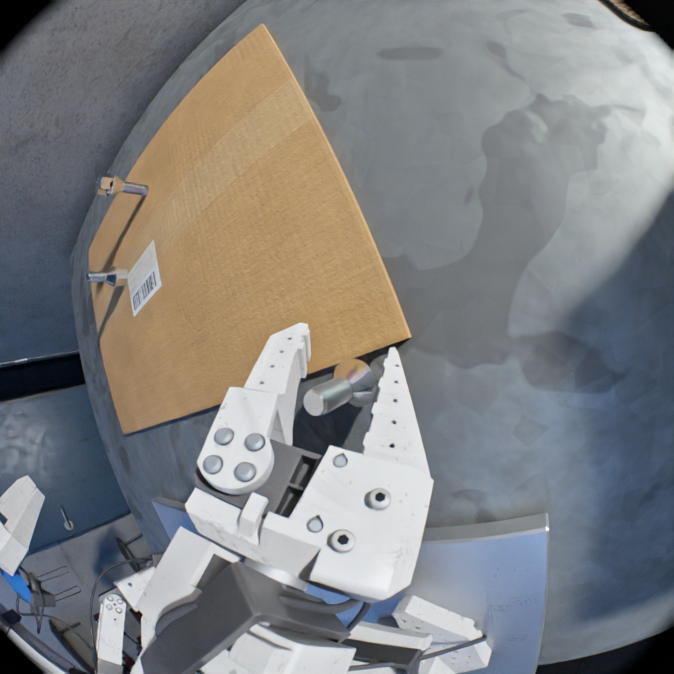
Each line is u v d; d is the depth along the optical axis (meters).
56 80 0.150
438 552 0.133
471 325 0.132
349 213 0.150
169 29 0.179
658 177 0.071
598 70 0.071
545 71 0.088
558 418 0.114
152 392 0.279
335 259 0.157
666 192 0.070
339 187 0.151
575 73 0.079
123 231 0.291
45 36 0.085
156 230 0.247
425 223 0.136
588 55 0.070
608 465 0.100
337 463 0.083
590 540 0.102
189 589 0.059
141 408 0.302
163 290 0.245
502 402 0.128
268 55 0.164
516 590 0.110
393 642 0.106
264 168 0.175
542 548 0.104
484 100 0.109
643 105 0.063
